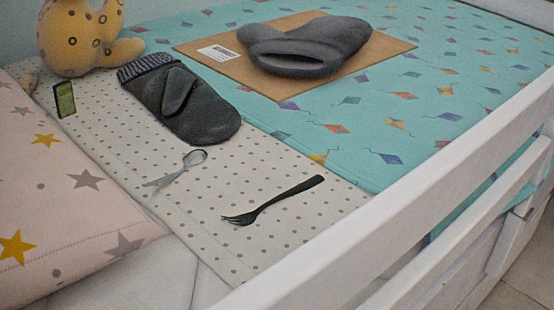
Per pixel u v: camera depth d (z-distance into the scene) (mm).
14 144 505
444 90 878
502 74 966
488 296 1018
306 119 761
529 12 1278
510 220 736
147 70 830
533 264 1100
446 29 1177
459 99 851
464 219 489
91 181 486
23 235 411
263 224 566
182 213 574
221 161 665
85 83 843
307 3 1270
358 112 788
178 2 1208
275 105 793
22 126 541
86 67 825
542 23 1261
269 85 843
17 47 962
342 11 1230
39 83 839
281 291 251
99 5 1059
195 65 909
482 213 499
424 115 792
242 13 1173
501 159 453
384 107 808
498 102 852
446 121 777
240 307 240
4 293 385
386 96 842
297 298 263
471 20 1265
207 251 525
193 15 1138
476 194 632
